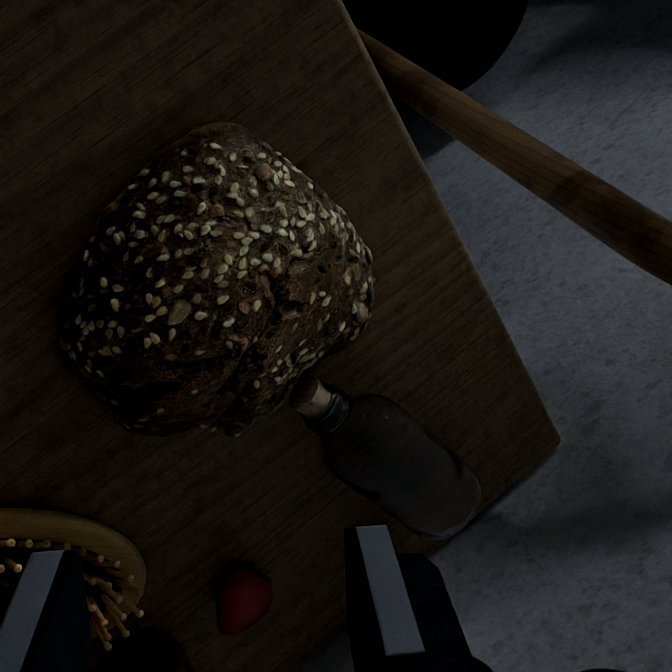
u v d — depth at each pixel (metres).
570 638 0.395
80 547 0.355
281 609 0.427
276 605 0.424
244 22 0.319
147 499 0.372
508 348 0.430
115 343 0.308
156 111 0.316
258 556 0.409
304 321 0.332
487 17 0.775
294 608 0.430
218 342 0.311
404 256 0.384
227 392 0.335
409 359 0.406
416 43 0.844
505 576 0.433
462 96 0.533
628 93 0.690
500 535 0.452
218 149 0.308
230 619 0.385
